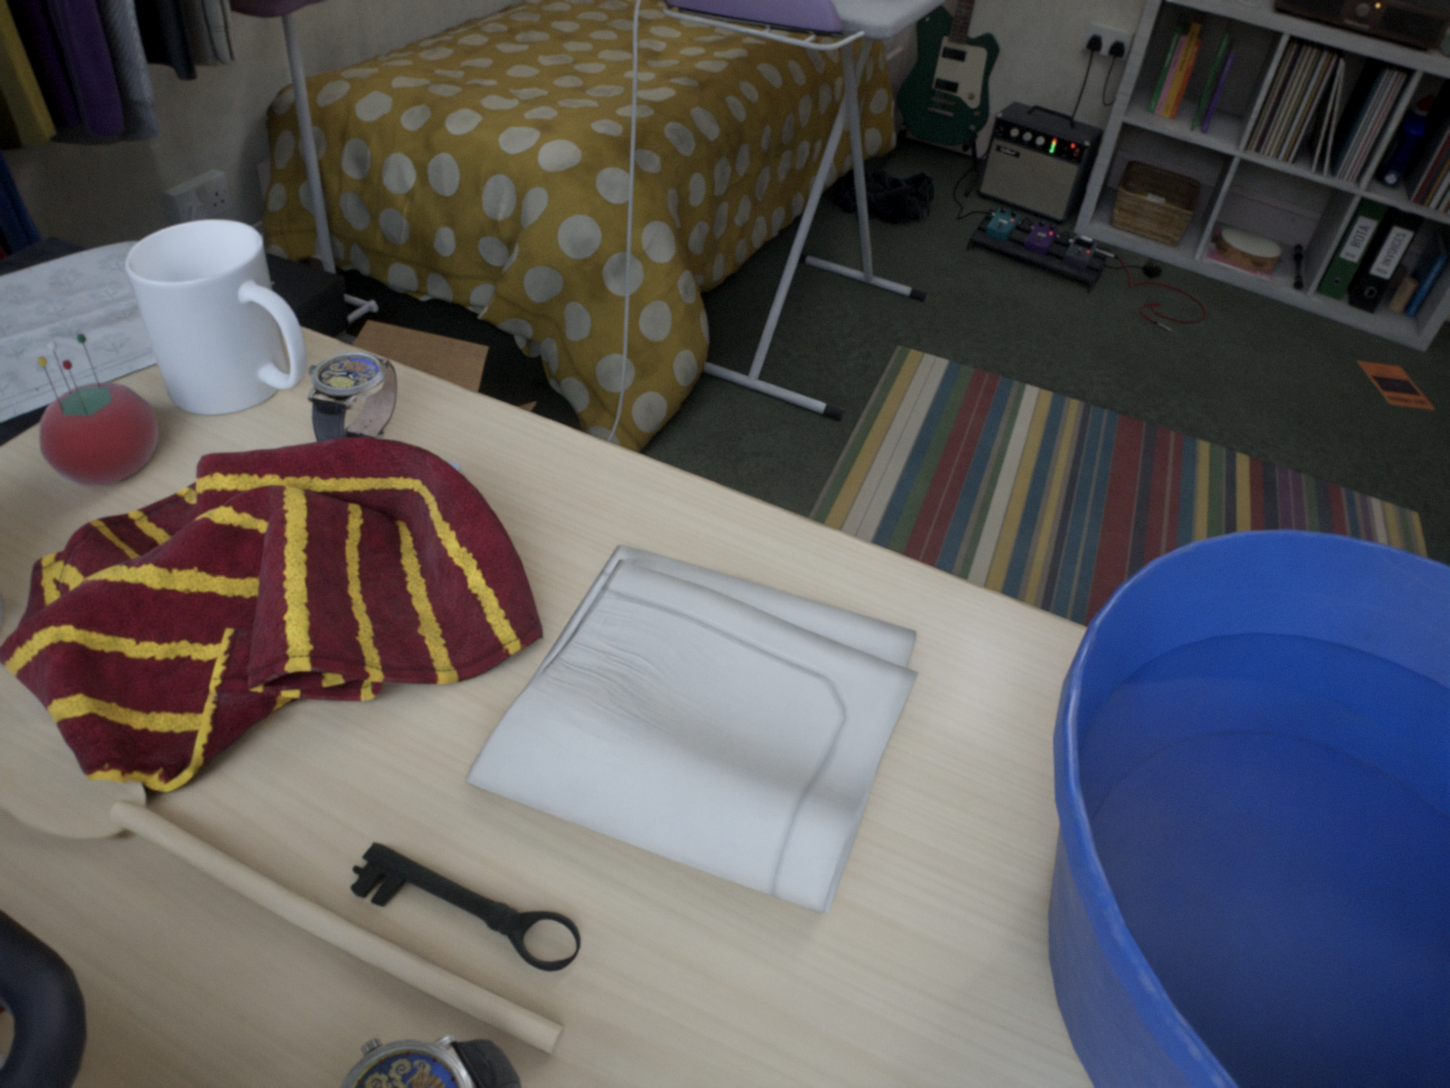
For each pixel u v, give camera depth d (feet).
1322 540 1.347
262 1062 1.121
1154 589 1.283
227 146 6.948
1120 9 9.549
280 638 1.417
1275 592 1.389
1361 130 8.230
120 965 1.181
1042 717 1.616
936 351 7.959
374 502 1.724
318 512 1.579
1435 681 1.381
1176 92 8.982
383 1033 1.164
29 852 1.273
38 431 1.906
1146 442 7.315
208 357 1.885
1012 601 1.809
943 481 6.738
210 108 6.674
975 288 8.805
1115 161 10.477
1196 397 7.885
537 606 1.694
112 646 1.430
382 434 1.973
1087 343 8.313
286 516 1.523
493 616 1.593
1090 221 9.892
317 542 1.545
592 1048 1.180
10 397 1.952
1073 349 8.214
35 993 0.423
